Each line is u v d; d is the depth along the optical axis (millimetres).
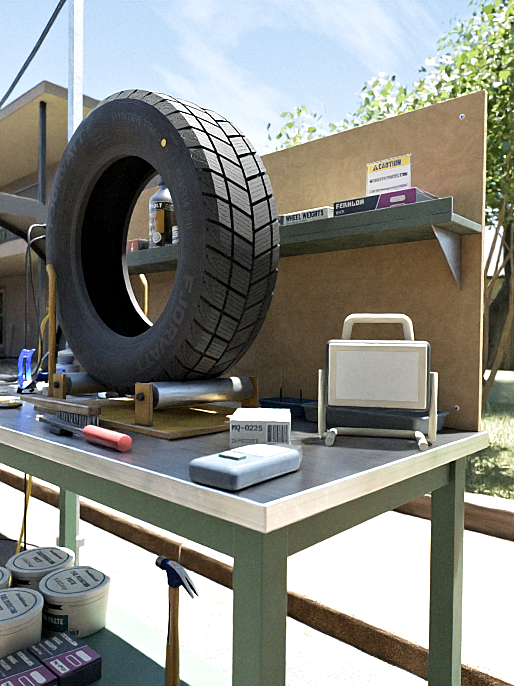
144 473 675
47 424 1003
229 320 934
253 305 964
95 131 1053
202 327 913
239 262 901
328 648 1818
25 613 1390
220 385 1041
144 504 742
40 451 867
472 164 984
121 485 780
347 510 720
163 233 1429
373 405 835
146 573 2376
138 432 922
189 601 2129
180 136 893
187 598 2153
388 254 1100
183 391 971
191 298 899
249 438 798
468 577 2151
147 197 1660
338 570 2200
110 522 2872
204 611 2053
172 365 960
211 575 2326
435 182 1032
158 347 966
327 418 1033
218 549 641
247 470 591
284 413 866
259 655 583
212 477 591
